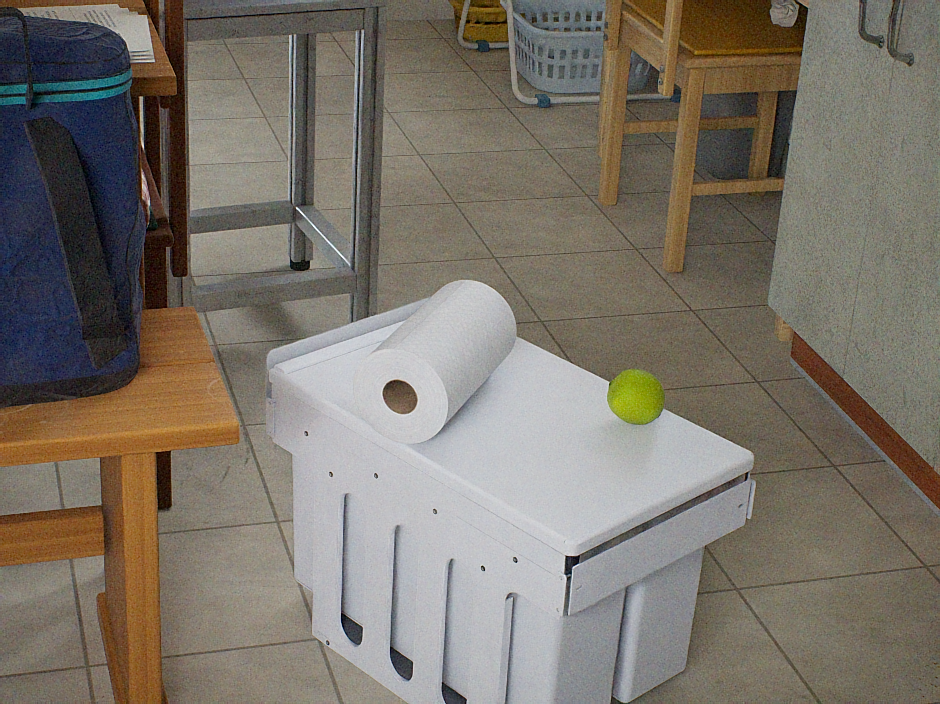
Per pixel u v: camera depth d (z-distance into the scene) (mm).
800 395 3146
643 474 2128
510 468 2123
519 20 4610
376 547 2255
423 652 2242
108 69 1886
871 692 2374
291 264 3511
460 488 2098
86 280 1919
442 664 2233
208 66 4661
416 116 4392
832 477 2889
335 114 4372
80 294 1918
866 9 2771
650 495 2085
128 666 2145
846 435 3021
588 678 2175
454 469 2114
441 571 2169
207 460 2826
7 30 1868
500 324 2267
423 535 2176
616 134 3848
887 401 2799
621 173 4110
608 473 2126
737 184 3567
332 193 3895
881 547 2704
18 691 2275
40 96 1863
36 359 1986
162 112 2902
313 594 2391
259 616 2452
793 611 2536
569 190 3993
